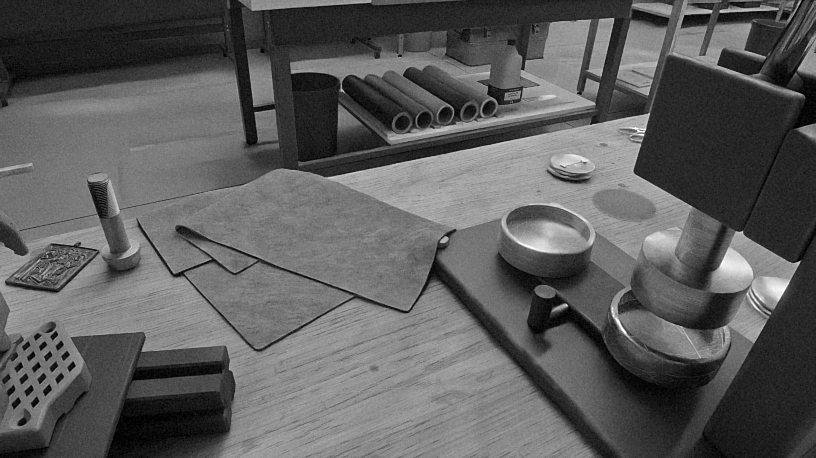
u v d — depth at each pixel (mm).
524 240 447
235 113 3155
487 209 566
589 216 562
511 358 387
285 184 572
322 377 366
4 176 2415
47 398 266
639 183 631
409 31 2076
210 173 2501
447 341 400
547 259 415
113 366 307
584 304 399
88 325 397
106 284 439
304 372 369
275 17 1804
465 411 346
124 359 312
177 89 3490
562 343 380
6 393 267
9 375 279
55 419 269
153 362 319
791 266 497
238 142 2806
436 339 401
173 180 2431
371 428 333
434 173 632
